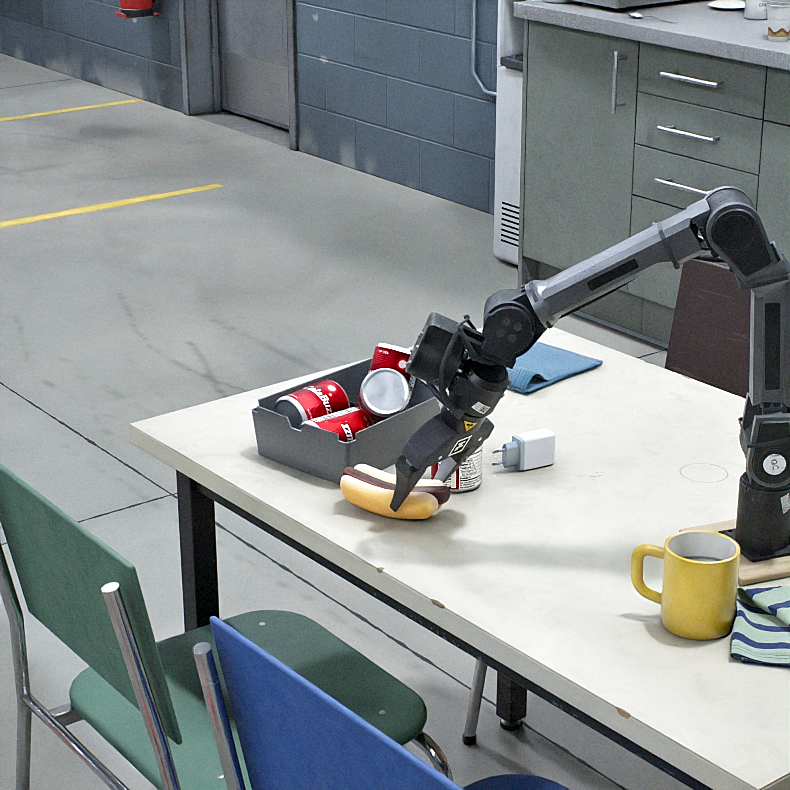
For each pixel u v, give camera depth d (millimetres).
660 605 1970
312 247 5881
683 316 3038
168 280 5541
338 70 6819
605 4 4820
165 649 2468
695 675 1827
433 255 5791
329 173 6826
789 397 2008
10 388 4657
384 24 6515
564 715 3133
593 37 4807
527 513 2197
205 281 5531
